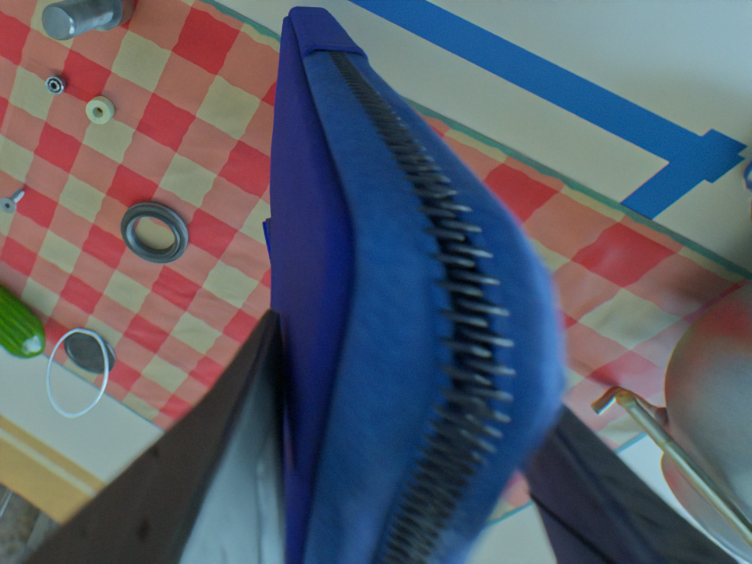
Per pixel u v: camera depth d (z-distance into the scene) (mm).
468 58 189
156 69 233
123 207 272
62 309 323
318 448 53
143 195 265
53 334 336
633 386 218
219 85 226
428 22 189
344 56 103
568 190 196
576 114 185
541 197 200
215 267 268
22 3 243
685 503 187
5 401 390
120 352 321
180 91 234
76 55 244
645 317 205
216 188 248
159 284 286
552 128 190
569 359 223
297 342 60
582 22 174
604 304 209
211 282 272
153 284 288
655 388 215
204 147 241
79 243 294
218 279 270
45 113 265
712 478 173
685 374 173
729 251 187
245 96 224
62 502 1068
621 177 189
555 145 192
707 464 172
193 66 227
